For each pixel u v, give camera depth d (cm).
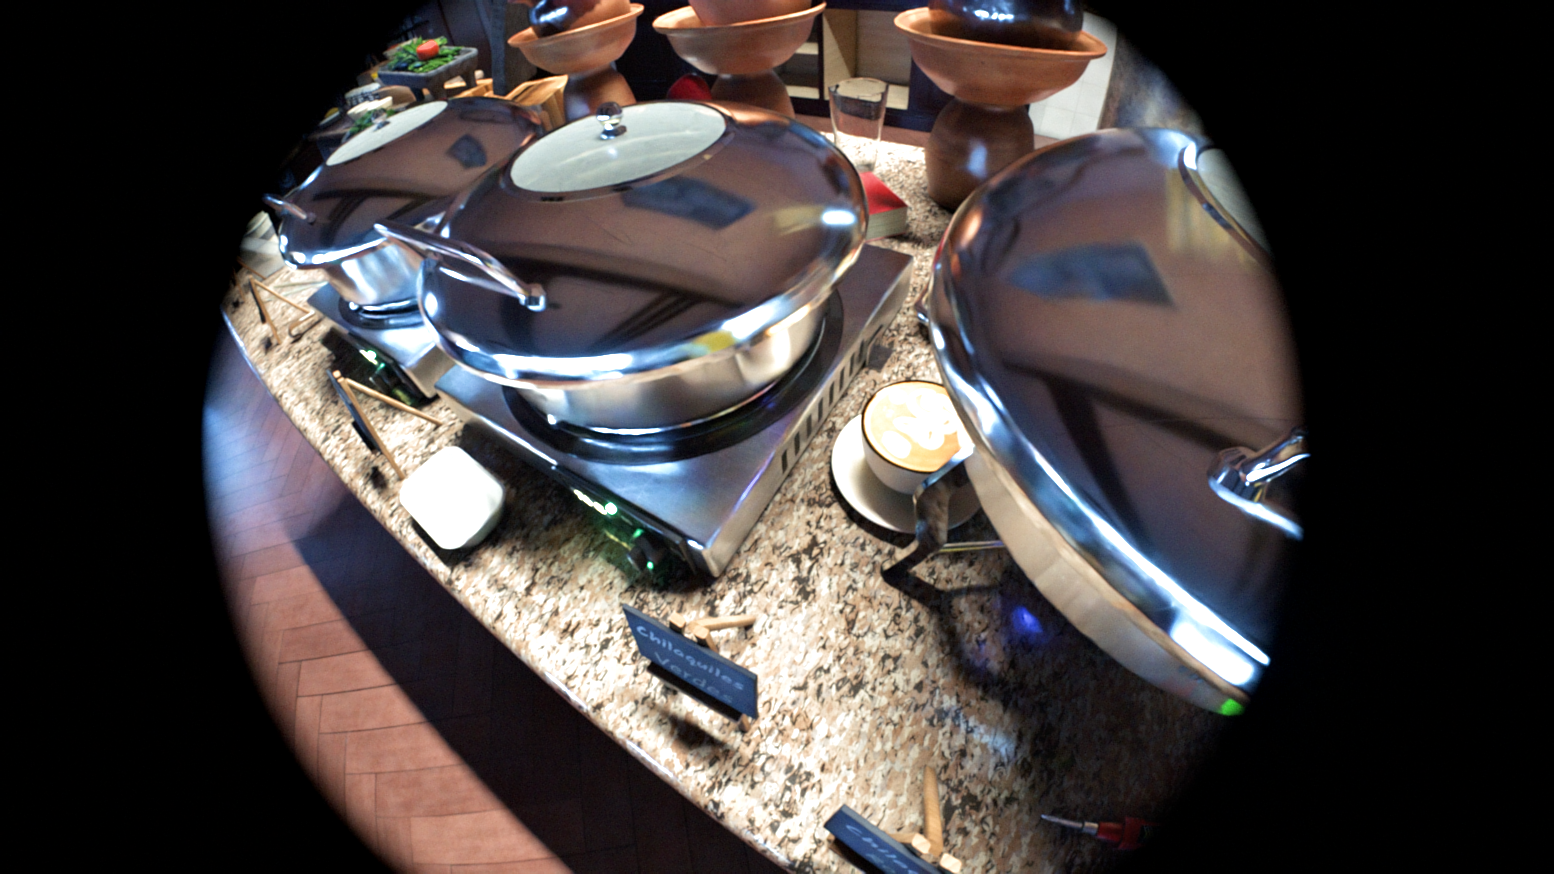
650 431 42.9
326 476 180.6
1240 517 12.6
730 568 43.3
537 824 105.5
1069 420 16.4
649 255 30.5
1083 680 34.4
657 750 35.1
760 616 40.4
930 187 77.3
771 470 42.7
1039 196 21.9
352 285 57.0
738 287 31.1
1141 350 15.5
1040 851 28.2
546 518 48.4
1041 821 29.3
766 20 66.4
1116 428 15.3
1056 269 18.8
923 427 41.2
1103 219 18.8
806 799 32.2
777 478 44.9
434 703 124.6
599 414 39.7
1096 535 15.6
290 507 172.9
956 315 21.8
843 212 35.8
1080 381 16.5
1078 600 22.1
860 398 53.7
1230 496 12.9
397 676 129.8
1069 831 28.5
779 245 32.3
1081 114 277.7
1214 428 13.5
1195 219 16.8
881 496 45.1
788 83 369.0
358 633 138.7
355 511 168.1
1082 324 17.1
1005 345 19.0
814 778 32.9
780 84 83.7
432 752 116.6
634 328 30.2
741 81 80.9
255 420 210.4
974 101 63.5
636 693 37.7
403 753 116.5
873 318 51.8
